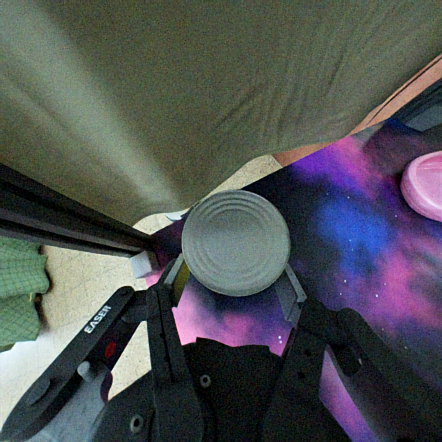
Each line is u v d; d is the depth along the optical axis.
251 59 0.093
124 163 0.120
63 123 0.076
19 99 0.056
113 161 0.116
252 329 0.159
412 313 0.123
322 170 0.204
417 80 0.253
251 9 0.063
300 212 0.192
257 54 0.091
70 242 0.106
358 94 0.134
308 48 0.092
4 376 0.888
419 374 0.110
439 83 0.166
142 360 0.775
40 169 0.096
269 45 0.088
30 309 0.920
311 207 0.191
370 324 0.129
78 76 0.055
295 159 0.811
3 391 0.851
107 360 0.056
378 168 0.185
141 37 0.052
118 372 0.769
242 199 0.108
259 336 0.155
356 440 0.105
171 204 0.203
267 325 0.157
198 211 0.111
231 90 0.108
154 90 0.078
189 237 0.106
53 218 0.081
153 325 0.056
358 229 0.167
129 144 0.103
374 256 0.152
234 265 0.094
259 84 0.119
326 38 0.087
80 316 0.939
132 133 0.095
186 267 0.114
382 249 0.151
